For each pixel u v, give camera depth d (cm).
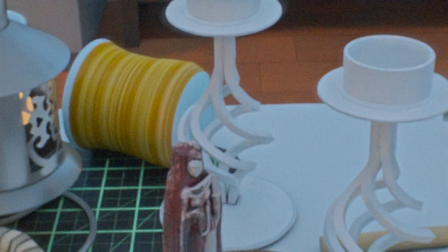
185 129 59.5
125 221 61.7
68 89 64.9
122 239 60.0
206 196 51.9
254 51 288.0
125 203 63.6
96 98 64.6
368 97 45.3
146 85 63.6
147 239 59.9
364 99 45.4
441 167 67.3
